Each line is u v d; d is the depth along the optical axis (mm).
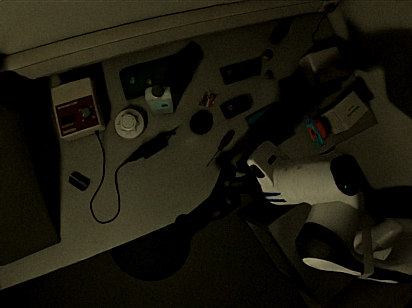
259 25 1197
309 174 463
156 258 879
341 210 485
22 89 631
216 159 921
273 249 1532
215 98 996
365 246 475
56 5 508
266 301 1494
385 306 1045
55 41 606
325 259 421
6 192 399
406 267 487
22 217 425
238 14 959
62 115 641
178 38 899
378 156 1404
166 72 929
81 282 1009
